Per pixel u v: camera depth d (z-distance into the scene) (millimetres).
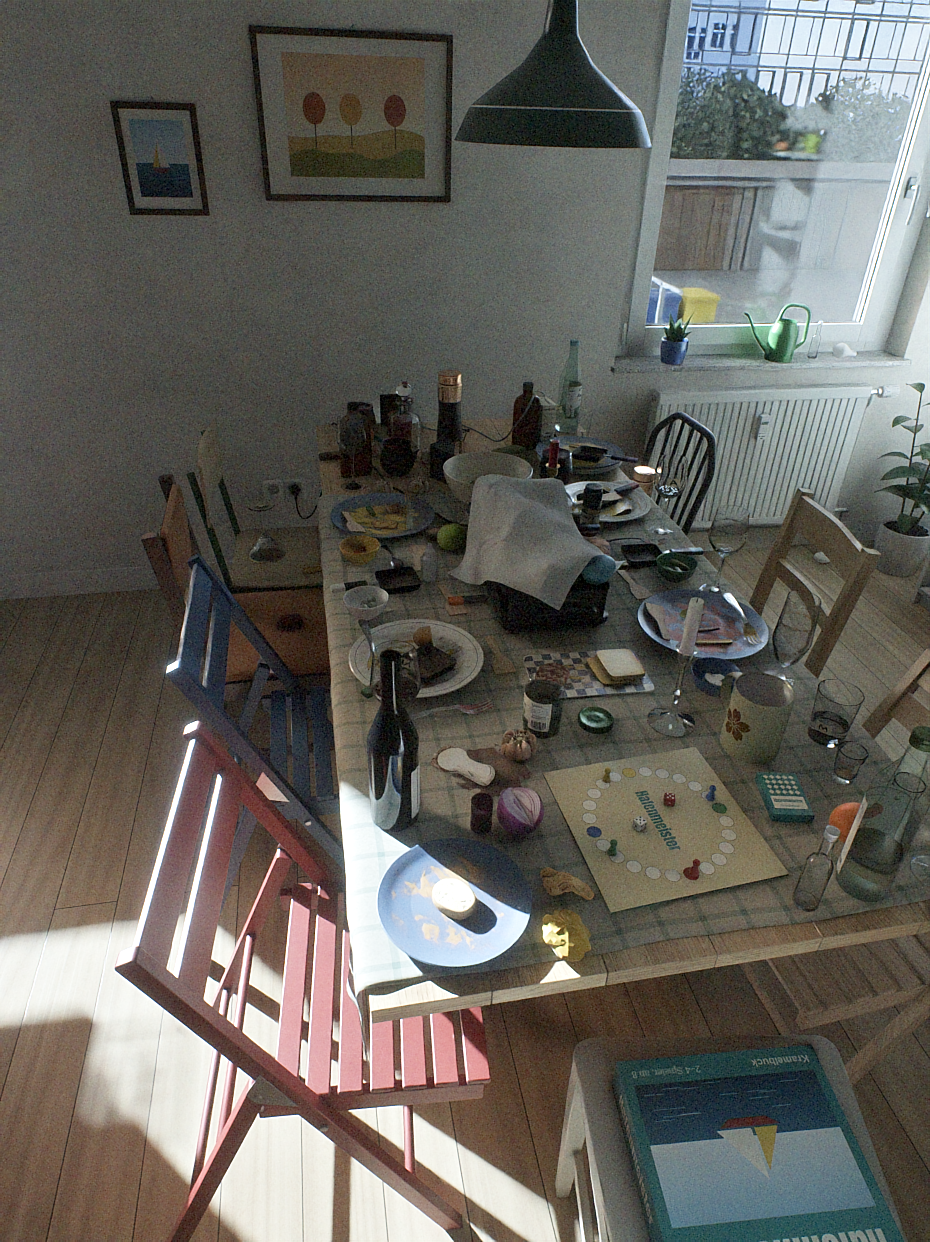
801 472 3371
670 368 3085
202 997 1022
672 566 1881
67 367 2720
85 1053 1649
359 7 2344
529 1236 1403
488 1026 1721
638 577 1865
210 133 2441
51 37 2251
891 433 3479
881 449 3514
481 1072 1198
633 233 2953
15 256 2518
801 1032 1729
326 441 2558
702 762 1333
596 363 3060
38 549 3045
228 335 2761
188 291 2664
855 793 1288
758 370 3202
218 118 2424
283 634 2122
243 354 2803
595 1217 1429
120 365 2748
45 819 2177
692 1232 976
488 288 2838
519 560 1635
